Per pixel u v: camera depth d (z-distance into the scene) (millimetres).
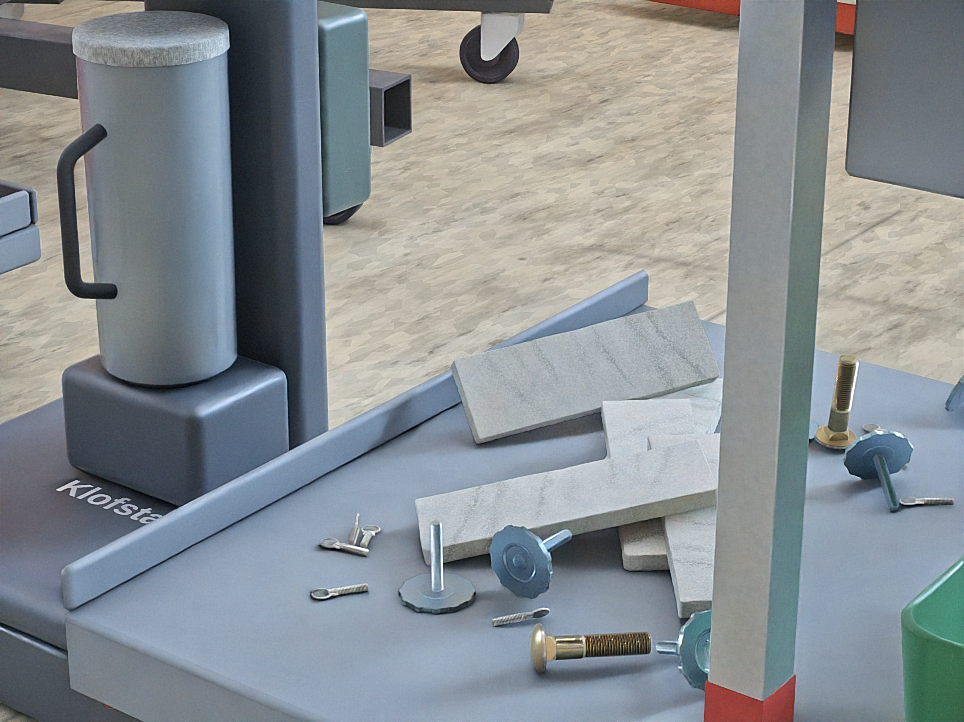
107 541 1310
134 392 1334
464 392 1233
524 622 1047
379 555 1110
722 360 1348
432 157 2304
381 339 1833
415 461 1213
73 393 1364
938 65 717
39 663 1251
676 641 1030
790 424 801
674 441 1163
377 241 2059
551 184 2220
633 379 1257
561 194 2190
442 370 1771
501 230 2089
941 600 879
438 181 2229
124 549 1071
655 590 1076
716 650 845
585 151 2325
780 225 767
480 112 2461
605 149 2331
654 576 1089
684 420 1201
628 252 2032
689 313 1278
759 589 823
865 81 735
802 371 799
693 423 1198
